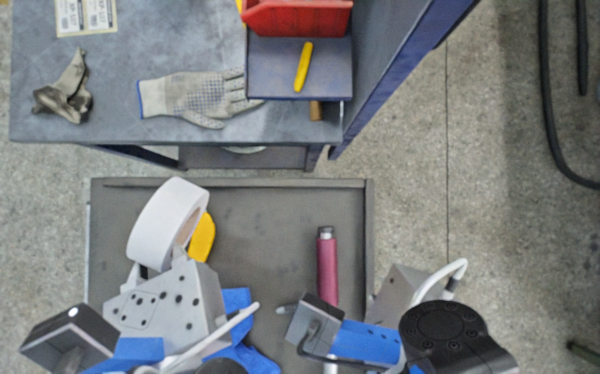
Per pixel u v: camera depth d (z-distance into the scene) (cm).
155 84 59.7
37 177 140.4
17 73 60.8
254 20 37.1
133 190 51.6
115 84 60.8
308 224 51.5
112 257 51.3
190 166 124.5
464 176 140.4
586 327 138.2
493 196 140.1
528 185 140.2
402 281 33.7
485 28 142.5
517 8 142.8
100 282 51.2
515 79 141.8
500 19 142.6
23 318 138.4
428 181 140.3
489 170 140.5
